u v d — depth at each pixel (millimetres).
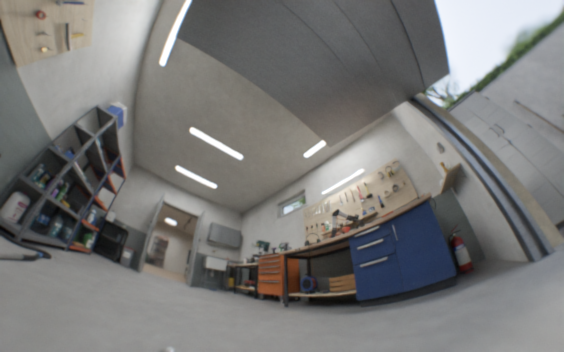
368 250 1231
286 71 1245
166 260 6339
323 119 1676
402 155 1816
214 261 3271
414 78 960
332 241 1602
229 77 1899
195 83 1904
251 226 4455
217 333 551
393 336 304
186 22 761
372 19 656
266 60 1160
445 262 563
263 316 1081
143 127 2400
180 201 3916
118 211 2381
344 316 832
